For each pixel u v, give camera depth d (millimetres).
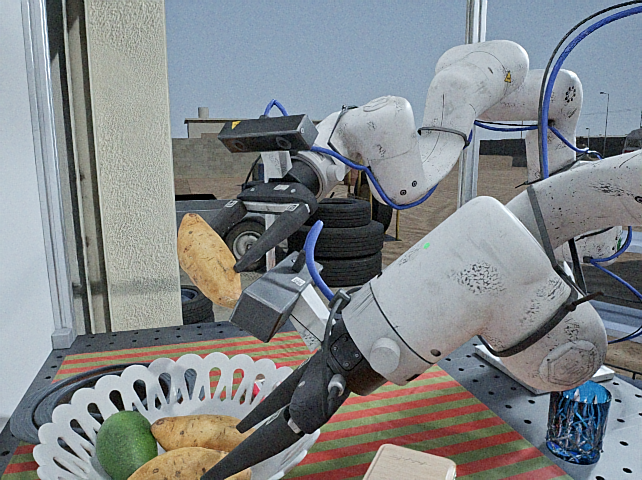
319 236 4492
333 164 564
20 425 649
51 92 1005
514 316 290
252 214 5167
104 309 2174
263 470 453
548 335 295
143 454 422
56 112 1970
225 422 448
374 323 305
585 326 298
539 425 754
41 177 1006
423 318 293
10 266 822
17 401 809
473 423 762
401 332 298
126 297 2203
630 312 2263
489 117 819
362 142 568
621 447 690
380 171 577
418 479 420
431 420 772
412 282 299
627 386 873
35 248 969
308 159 547
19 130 905
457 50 721
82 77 1966
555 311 291
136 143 2089
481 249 280
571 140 799
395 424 762
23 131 928
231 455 334
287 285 328
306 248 339
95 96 2004
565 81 708
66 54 1882
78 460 433
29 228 938
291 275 349
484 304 286
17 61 906
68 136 2002
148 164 2121
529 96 735
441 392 863
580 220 378
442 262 291
